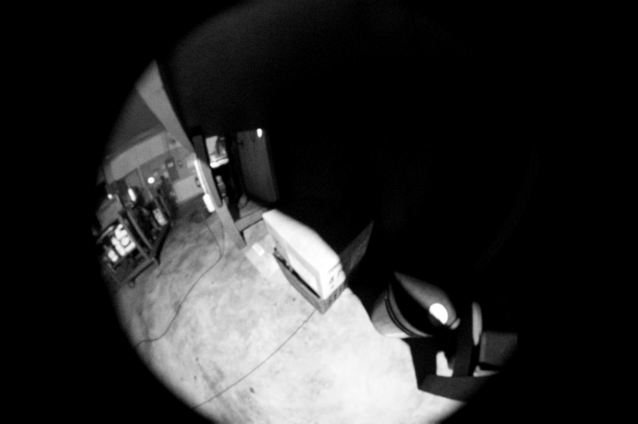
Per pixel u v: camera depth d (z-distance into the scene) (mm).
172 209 1591
